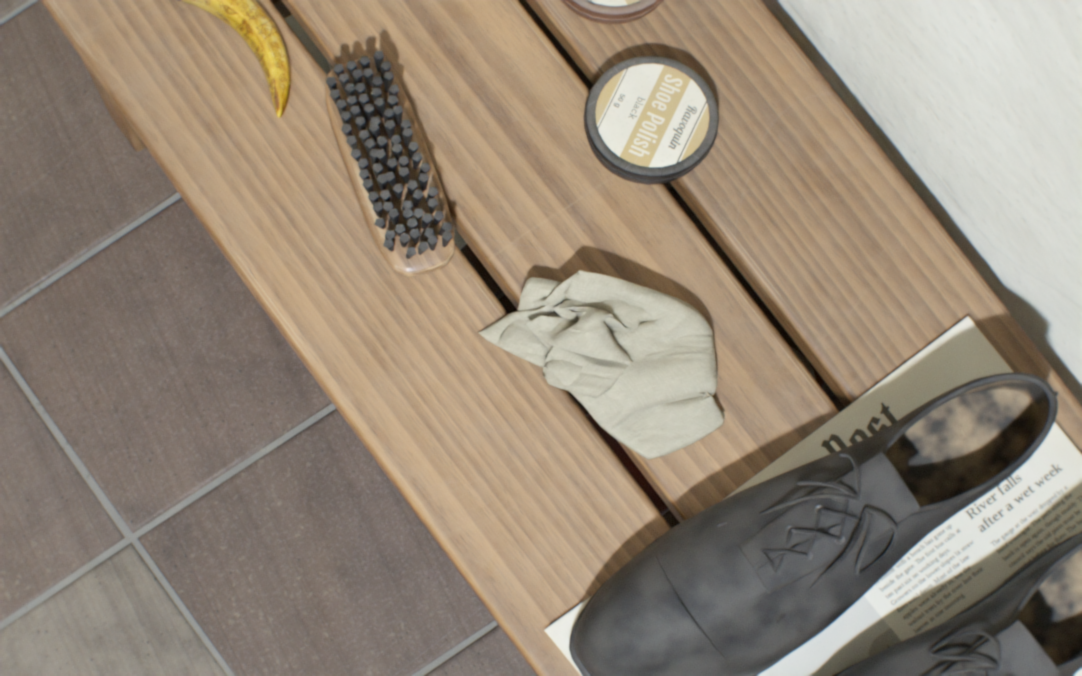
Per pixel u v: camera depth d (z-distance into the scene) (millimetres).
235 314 1675
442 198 1220
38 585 1630
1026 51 1050
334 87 1213
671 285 1231
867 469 1124
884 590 1199
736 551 1137
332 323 1219
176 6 1250
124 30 1246
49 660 1620
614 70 1228
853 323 1231
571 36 1257
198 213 1229
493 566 1197
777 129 1250
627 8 1238
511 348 1213
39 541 1637
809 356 1240
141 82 1241
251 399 1664
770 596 1136
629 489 1208
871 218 1243
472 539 1199
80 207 1686
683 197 1259
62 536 1638
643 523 1205
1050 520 1210
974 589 1200
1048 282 1217
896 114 1260
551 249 1232
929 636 1140
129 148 1697
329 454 1658
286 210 1230
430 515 1201
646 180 1225
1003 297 1296
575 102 1249
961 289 1237
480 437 1210
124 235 1684
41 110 1700
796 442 1217
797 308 1231
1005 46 1067
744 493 1158
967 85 1141
